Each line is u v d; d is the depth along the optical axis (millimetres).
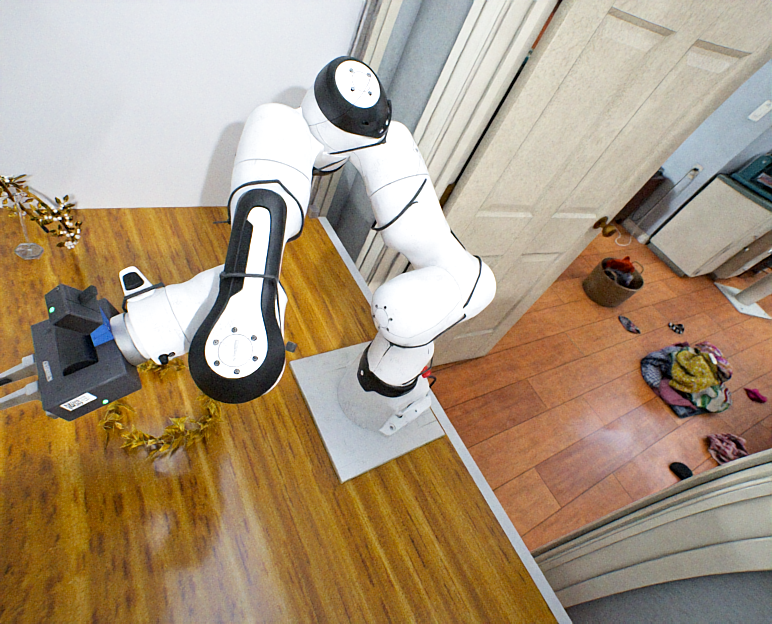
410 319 646
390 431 924
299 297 1099
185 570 667
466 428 2083
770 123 3600
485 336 2224
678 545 798
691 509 769
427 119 1143
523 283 1932
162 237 1061
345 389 924
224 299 489
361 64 636
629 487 2234
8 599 608
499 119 1139
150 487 718
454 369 2301
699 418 2837
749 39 1306
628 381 2810
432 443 970
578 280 3418
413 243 723
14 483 669
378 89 642
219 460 783
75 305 477
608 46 1090
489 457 2027
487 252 1593
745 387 3291
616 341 3059
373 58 1165
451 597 783
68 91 851
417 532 833
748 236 3835
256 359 468
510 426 2195
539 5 949
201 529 707
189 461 764
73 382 511
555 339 2809
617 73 1175
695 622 820
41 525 649
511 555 874
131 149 979
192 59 903
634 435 2500
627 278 3312
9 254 891
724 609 784
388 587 754
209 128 1028
